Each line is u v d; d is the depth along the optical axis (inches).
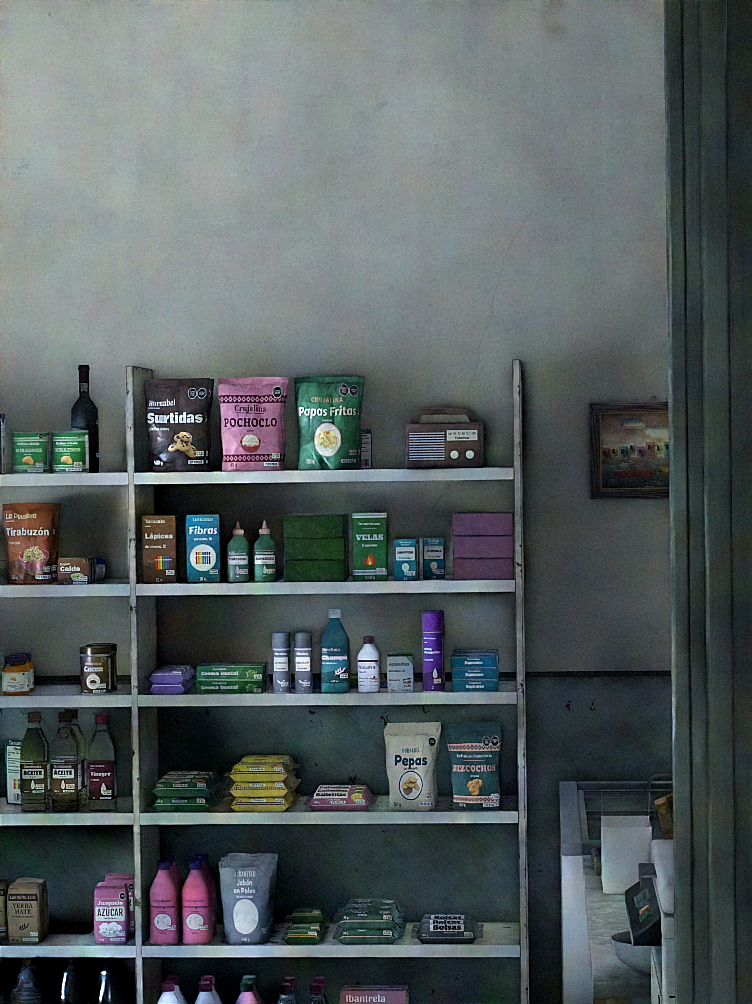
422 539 278.80
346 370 278.93
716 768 79.37
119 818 268.16
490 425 278.03
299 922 273.56
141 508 271.42
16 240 280.98
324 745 280.00
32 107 280.53
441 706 279.06
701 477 79.43
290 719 280.18
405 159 277.98
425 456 269.34
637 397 276.92
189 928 268.65
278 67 278.66
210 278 279.67
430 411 270.62
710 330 79.07
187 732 280.96
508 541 265.51
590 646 277.87
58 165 280.49
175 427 267.87
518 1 276.79
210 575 268.46
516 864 278.92
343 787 272.92
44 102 280.43
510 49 276.96
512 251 277.45
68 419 281.06
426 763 266.81
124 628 281.18
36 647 281.87
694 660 79.57
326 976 280.57
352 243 278.57
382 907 270.77
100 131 280.10
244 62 278.89
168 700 267.53
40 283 280.91
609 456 276.82
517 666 265.05
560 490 277.70
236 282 279.50
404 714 279.34
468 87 277.35
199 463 267.92
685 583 79.69
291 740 280.22
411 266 278.20
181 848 281.30
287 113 278.71
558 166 276.91
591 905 206.45
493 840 279.02
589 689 277.96
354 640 279.55
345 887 280.20
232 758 280.70
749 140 79.09
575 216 276.91
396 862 279.77
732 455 79.35
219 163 279.32
